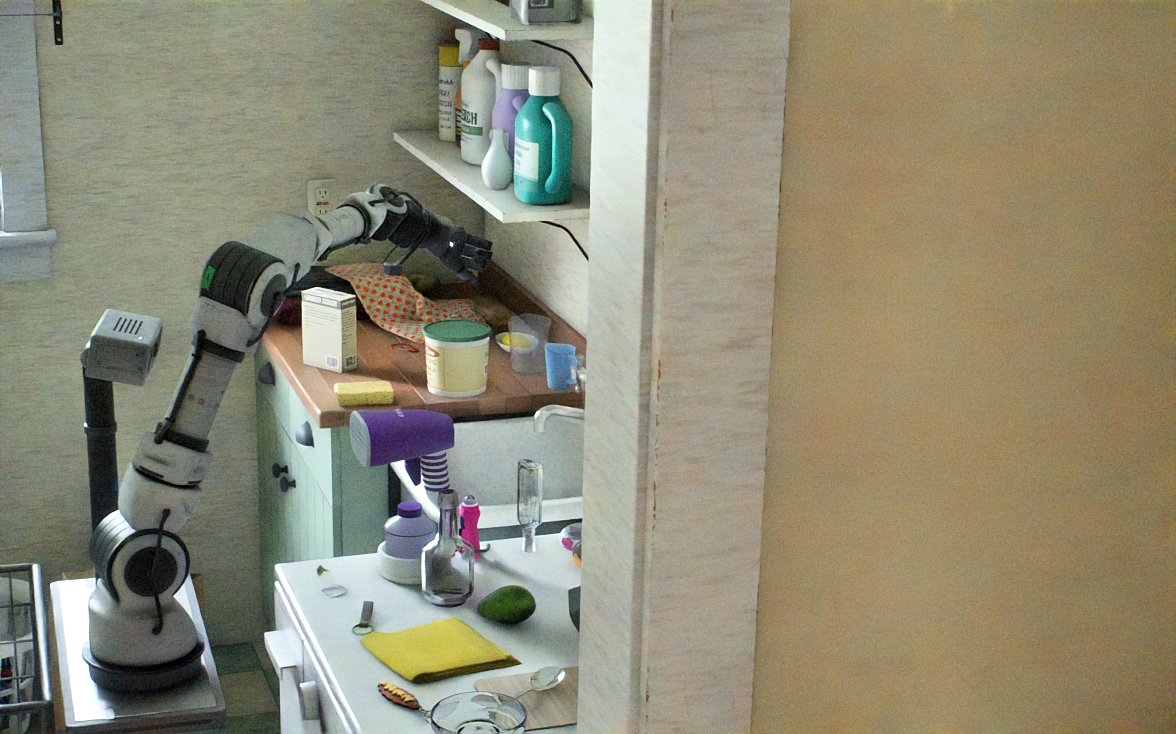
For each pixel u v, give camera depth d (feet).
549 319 14.238
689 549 5.148
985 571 5.566
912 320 5.233
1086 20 5.134
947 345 5.294
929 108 5.058
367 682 9.047
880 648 5.524
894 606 5.496
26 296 14.833
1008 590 5.613
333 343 13.480
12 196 14.519
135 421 15.410
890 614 5.500
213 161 14.997
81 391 15.194
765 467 5.152
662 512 5.087
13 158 14.439
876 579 5.448
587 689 5.613
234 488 15.853
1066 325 5.404
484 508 11.480
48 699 8.905
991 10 5.032
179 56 14.675
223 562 16.014
